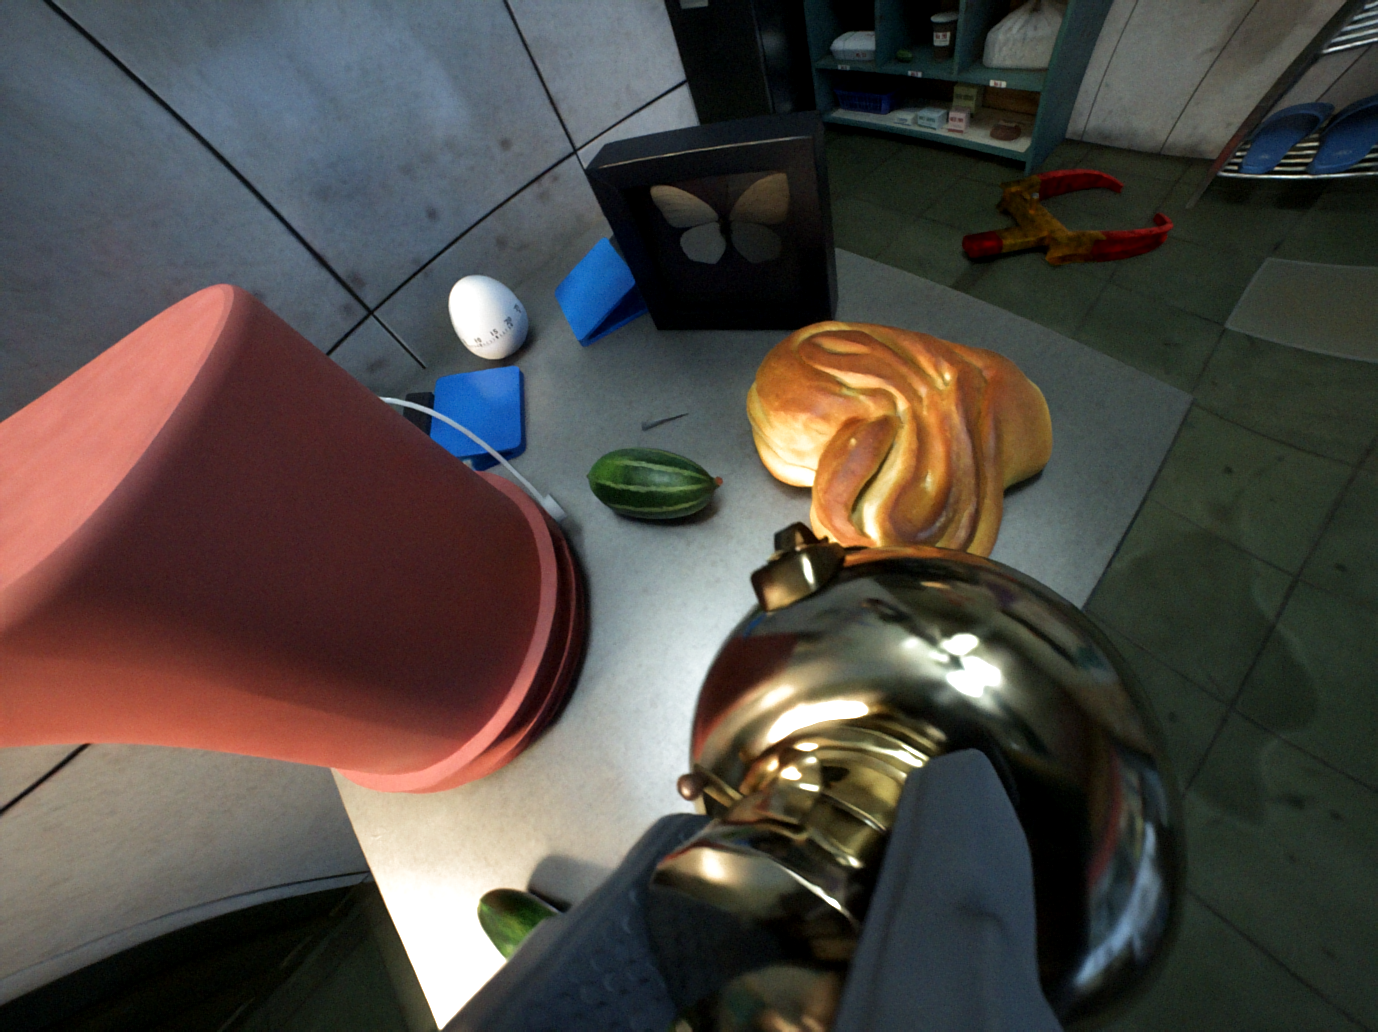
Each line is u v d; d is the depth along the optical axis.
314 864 0.466
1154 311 1.046
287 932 0.781
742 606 0.243
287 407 0.124
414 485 0.170
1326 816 0.588
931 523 0.197
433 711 0.181
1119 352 1.025
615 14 0.376
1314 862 0.573
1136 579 0.806
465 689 0.191
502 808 0.227
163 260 0.272
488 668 0.199
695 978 0.068
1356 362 0.854
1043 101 1.193
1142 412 0.227
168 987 0.646
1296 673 0.662
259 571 0.115
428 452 0.190
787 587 0.115
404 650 0.161
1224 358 0.938
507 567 0.212
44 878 0.280
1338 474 0.771
